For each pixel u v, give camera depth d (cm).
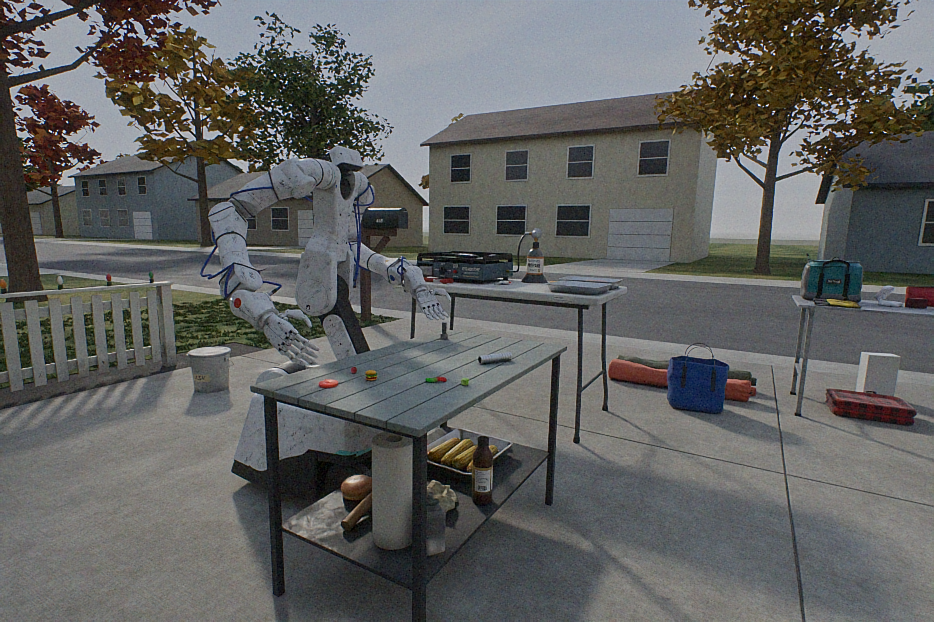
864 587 148.1
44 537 163.8
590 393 324.9
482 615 134.2
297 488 180.9
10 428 250.3
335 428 175.2
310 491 179.8
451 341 185.7
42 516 175.5
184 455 224.7
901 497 200.8
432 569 120.6
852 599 143.1
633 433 260.4
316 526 137.1
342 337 191.9
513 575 150.2
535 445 243.1
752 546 166.8
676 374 296.3
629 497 196.5
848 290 291.2
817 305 279.2
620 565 155.8
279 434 183.4
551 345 182.5
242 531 169.2
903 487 209.0
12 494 189.4
